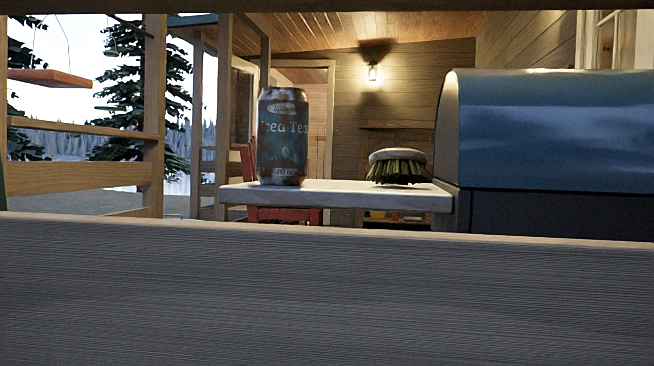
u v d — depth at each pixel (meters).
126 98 13.375
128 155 13.007
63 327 0.271
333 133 6.690
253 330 0.257
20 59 6.723
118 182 2.613
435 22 5.648
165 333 0.263
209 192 5.568
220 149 4.153
